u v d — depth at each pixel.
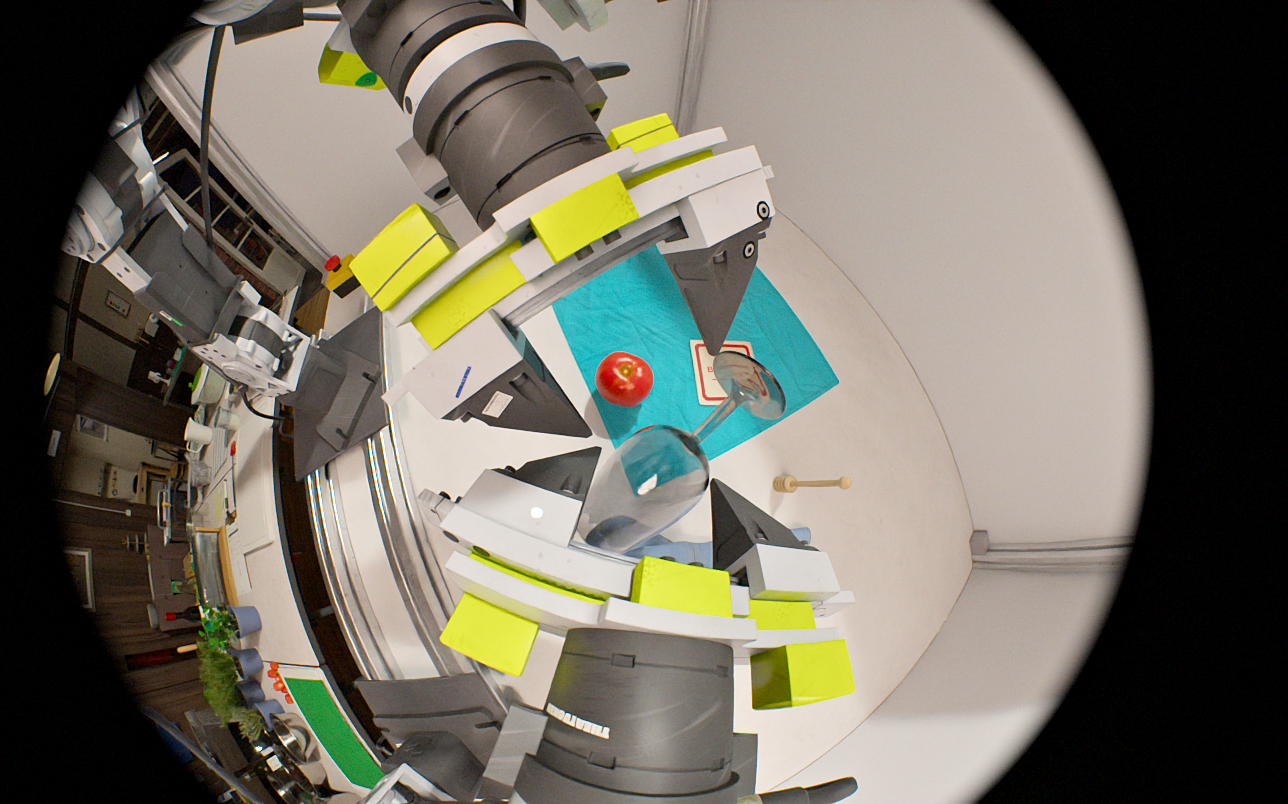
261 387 0.169
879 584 0.198
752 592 0.073
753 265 0.099
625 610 0.052
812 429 0.284
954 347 0.209
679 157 0.069
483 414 0.096
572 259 0.084
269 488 0.436
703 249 0.086
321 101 0.143
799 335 0.331
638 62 0.325
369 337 0.308
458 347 0.078
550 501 0.089
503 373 0.087
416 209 0.054
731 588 0.067
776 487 0.257
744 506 0.118
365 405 0.270
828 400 0.296
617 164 0.056
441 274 0.067
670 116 0.481
